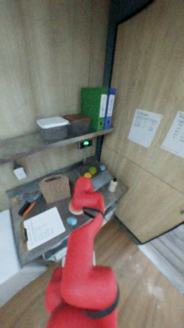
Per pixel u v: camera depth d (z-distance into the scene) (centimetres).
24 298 79.8
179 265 101.2
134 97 73.3
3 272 47.8
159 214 88.4
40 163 90.2
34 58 48.6
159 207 86.4
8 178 77.9
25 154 52.1
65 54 56.2
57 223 71.3
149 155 80.2
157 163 76.5
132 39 56.2
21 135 68.0
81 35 54.0
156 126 67.9
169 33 42.0
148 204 96.4
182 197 66.8
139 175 95.2
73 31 50.5
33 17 38.5
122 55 66.5
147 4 44.3
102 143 126.8
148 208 97.8
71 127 83.8
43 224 69.9
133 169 99.0
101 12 51.8
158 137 69.5
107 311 15.7
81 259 22.2
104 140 120.5
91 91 66.2
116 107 90.4
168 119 59.9
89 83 77.2
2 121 56.4
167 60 47.4
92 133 74.6
